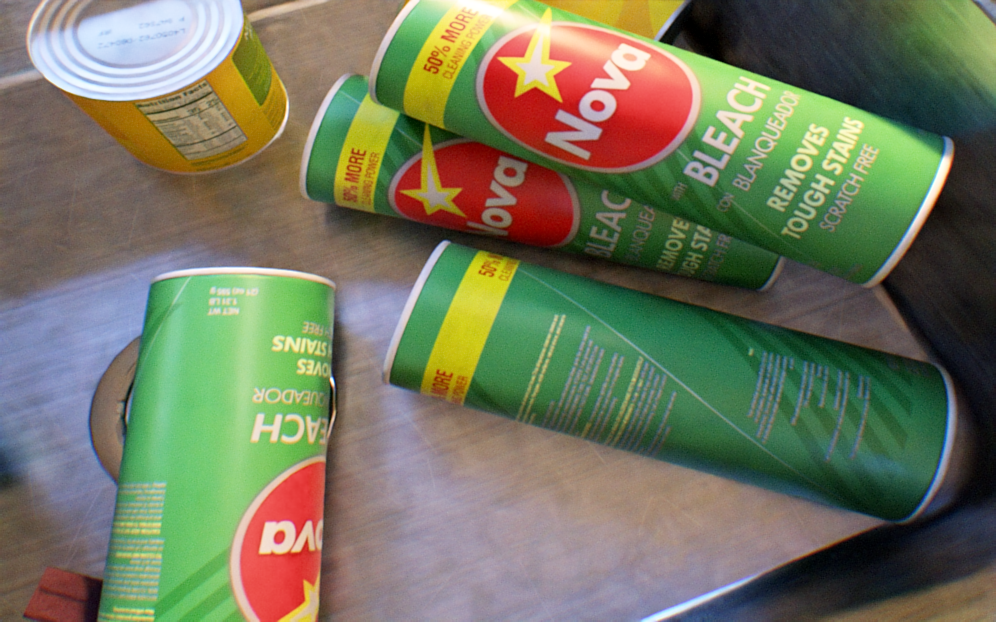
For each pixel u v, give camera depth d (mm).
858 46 372
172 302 357
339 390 395
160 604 297
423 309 351
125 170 450
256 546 310
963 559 310
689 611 349
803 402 332
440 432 386
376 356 403
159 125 389
